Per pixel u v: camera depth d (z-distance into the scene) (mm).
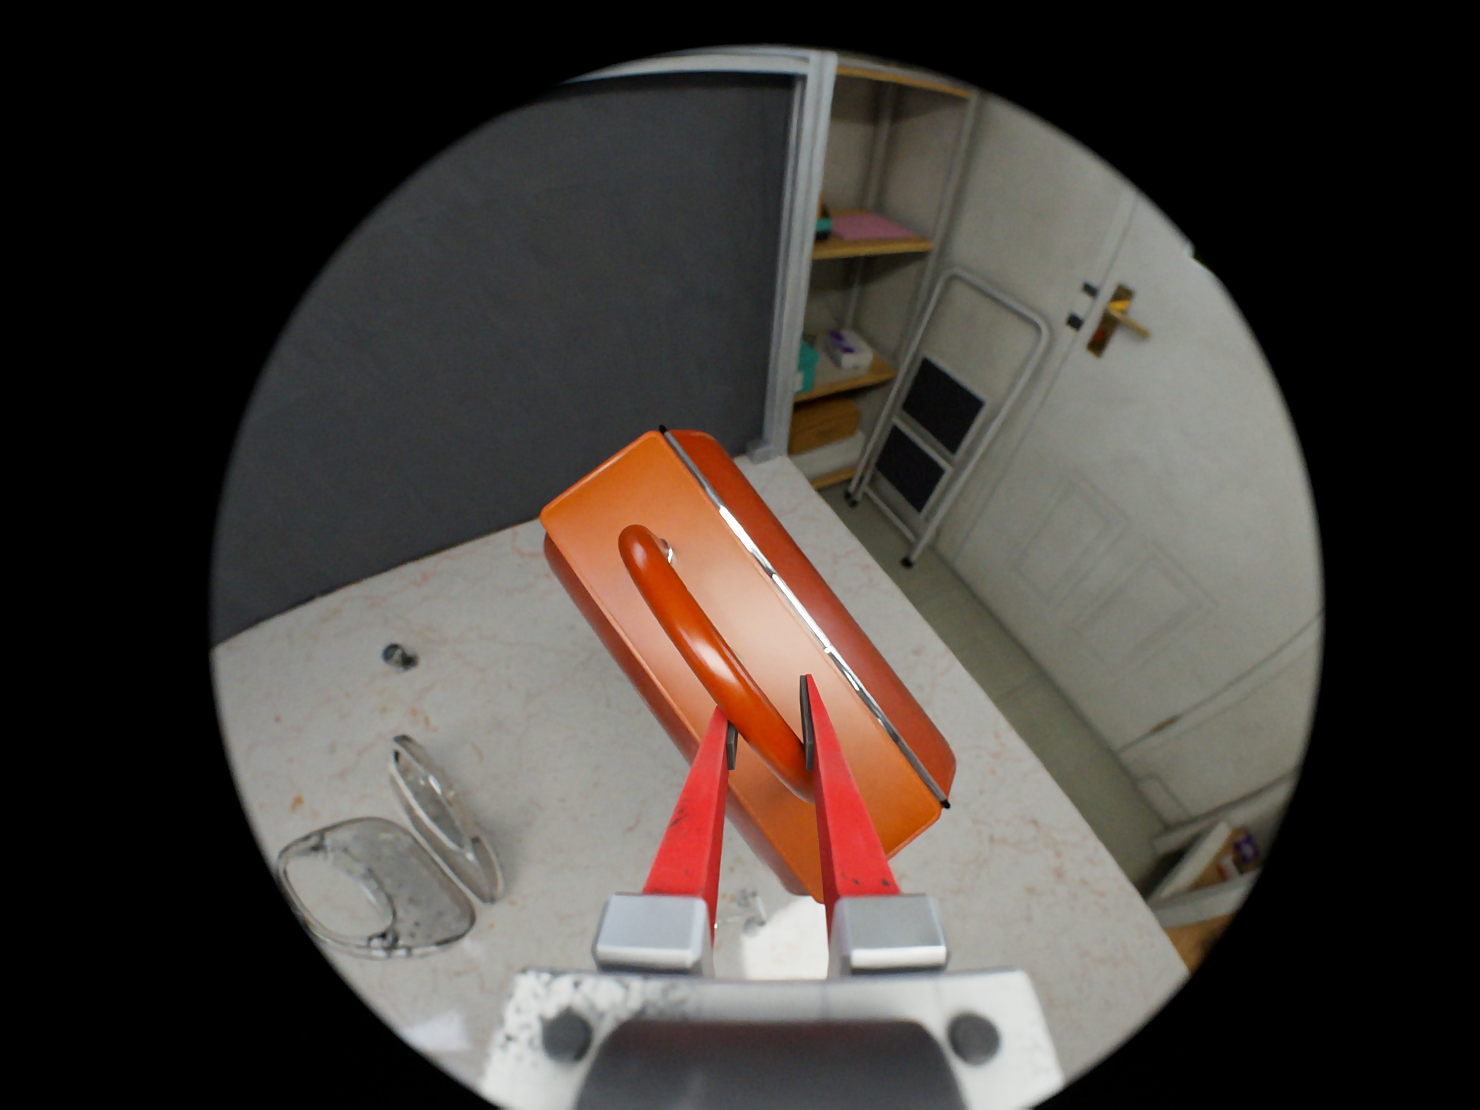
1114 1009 504
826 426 1731
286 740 618
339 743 627
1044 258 1082
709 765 113
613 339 716
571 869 573
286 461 581
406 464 693
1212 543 993
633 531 150
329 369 537
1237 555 948
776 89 540
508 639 746
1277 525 843
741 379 892
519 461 796
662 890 81
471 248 532
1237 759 1072
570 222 567
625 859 586
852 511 1987
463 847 461
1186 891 951
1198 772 1189
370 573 789
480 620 762
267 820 548
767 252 728
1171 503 1050
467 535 844
